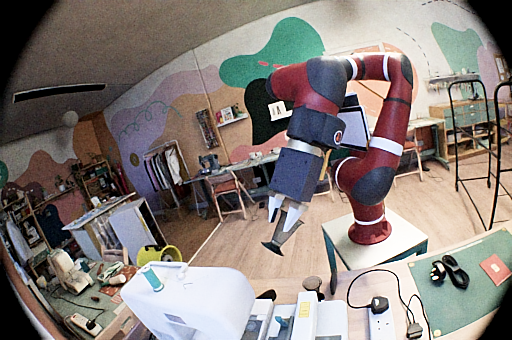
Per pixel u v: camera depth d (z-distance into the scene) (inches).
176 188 147.10
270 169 144.66
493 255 13.96
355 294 21.15
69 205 137.17
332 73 12.89
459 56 82.59
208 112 138.62
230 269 16.61
